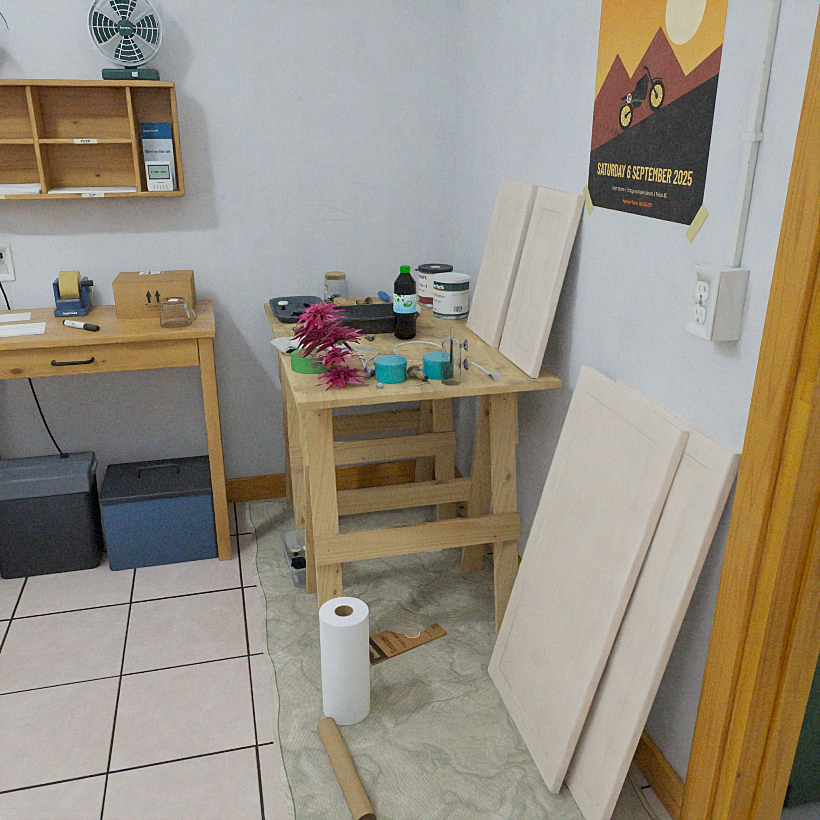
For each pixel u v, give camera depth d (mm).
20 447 2570
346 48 2395
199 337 2173
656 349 1501
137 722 1805
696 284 1264
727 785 1395
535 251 1900
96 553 2395
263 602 2245
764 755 1365
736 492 1273
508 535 2048
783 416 1160
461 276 2381
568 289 1851
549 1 1820
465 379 1849
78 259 2413
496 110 2201
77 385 2546
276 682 1930
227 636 2101
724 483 1286
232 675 1956
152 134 2296
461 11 2414
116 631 2119
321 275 2621
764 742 1357
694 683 1471
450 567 2422
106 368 2154
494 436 2016
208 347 2204
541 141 1928
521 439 2228
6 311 2363
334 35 2374
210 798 1607
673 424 1400
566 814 1572
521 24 1985
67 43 2207
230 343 2624
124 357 2156
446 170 2604
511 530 2048
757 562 1251
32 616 2182
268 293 2598
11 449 2564
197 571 2396
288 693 1895
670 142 1397
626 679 1478
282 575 2375
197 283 2529
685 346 1407
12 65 2193
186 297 2296
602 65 1607
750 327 1231
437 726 1796
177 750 1726
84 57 2230
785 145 1124
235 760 1701
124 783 1641
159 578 2360
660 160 1432
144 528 2367
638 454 1485
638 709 1432
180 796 1611
